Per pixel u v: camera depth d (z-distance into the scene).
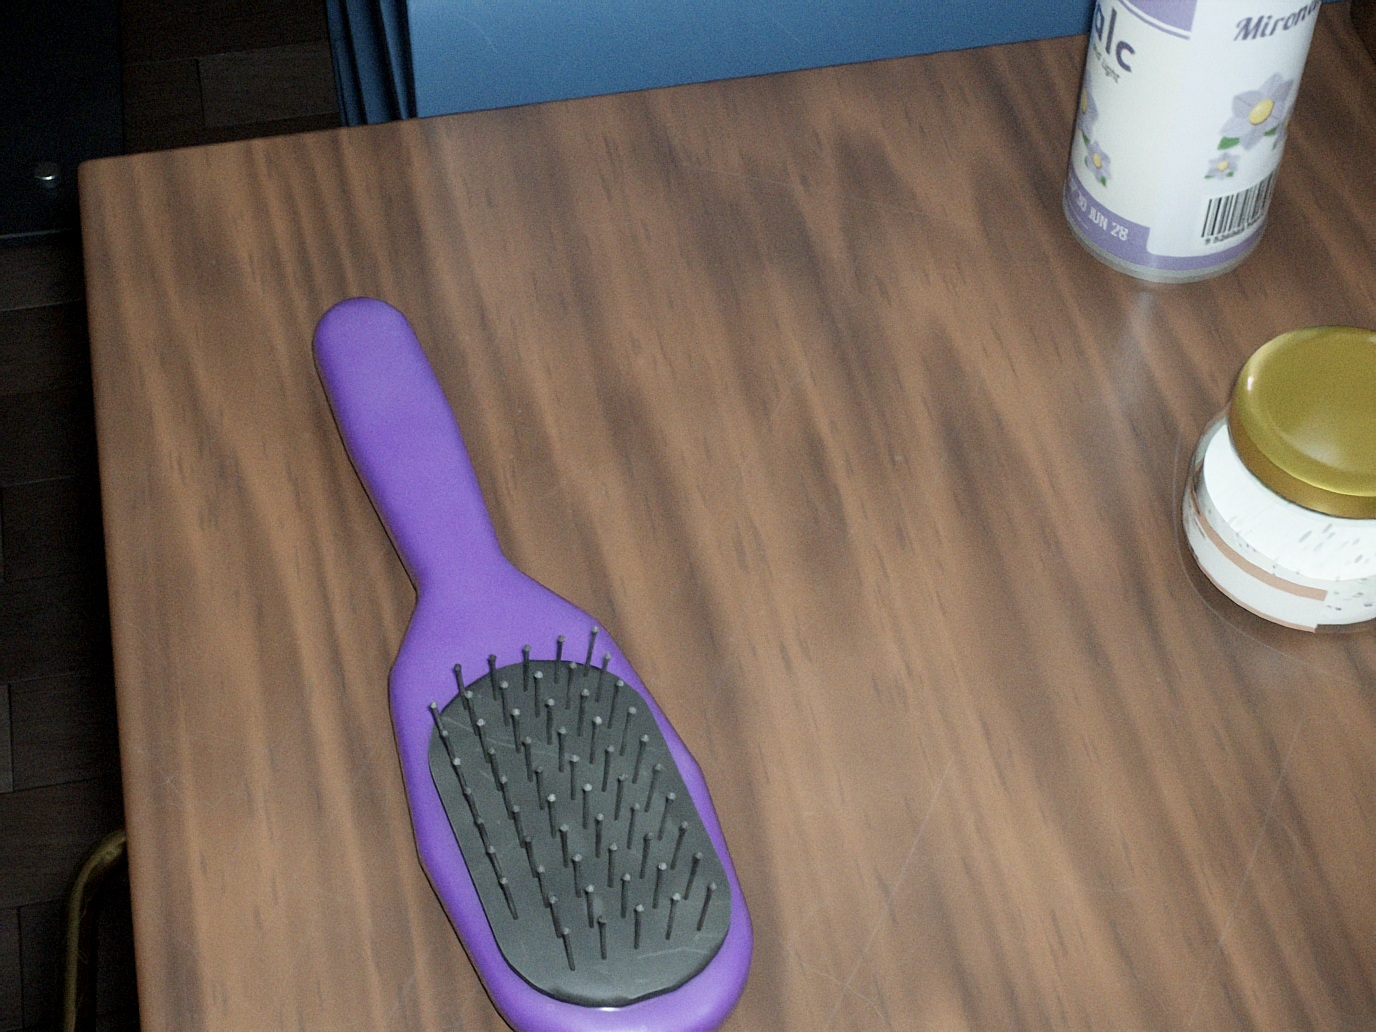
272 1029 0.562
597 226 0.720
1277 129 0.677
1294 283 0.709
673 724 0.614
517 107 0.751
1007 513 0.656
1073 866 0.590
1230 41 0.642
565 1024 0.545
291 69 1.838
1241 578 0.626
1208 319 0.700
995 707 0.618
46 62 1.821
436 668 0.601
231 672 0.622
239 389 0.680
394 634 0.630
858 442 0.671
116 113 1.789
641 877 0.562
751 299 0.703
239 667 0.623
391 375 0.659
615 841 0.568
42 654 1.511
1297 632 0.633
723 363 0.688
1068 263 0.713
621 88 0.784
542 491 0.659
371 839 0.593
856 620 0.634
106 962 1.383
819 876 0.588
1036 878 0.588
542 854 0.565
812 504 0.657
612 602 0.637
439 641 0.606
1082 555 0.648
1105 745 0.612
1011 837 0.595
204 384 0.681
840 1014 0.566
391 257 0.711
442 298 0.701
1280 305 0.704
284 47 1.853
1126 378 0.686
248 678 0.621
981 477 0.664
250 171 0.732
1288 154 0.742
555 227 0.719
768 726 0.614
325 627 0.631
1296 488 0.602
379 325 0.670
